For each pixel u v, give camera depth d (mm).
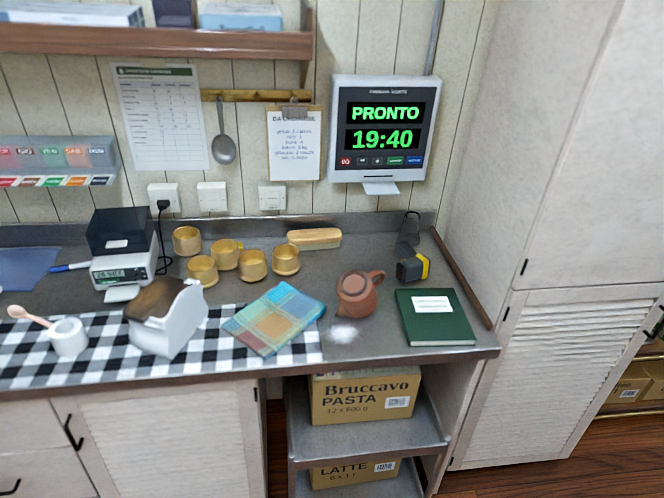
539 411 1532
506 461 1698
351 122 1218
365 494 1489
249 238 1457
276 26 950
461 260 1453
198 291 1079
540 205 1028
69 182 1159
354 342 1105
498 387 1414
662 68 852
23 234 1340
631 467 1828
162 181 1320
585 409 1557
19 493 1213
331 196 1431
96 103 1169
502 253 1196
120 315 1144
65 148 1150
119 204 1344
